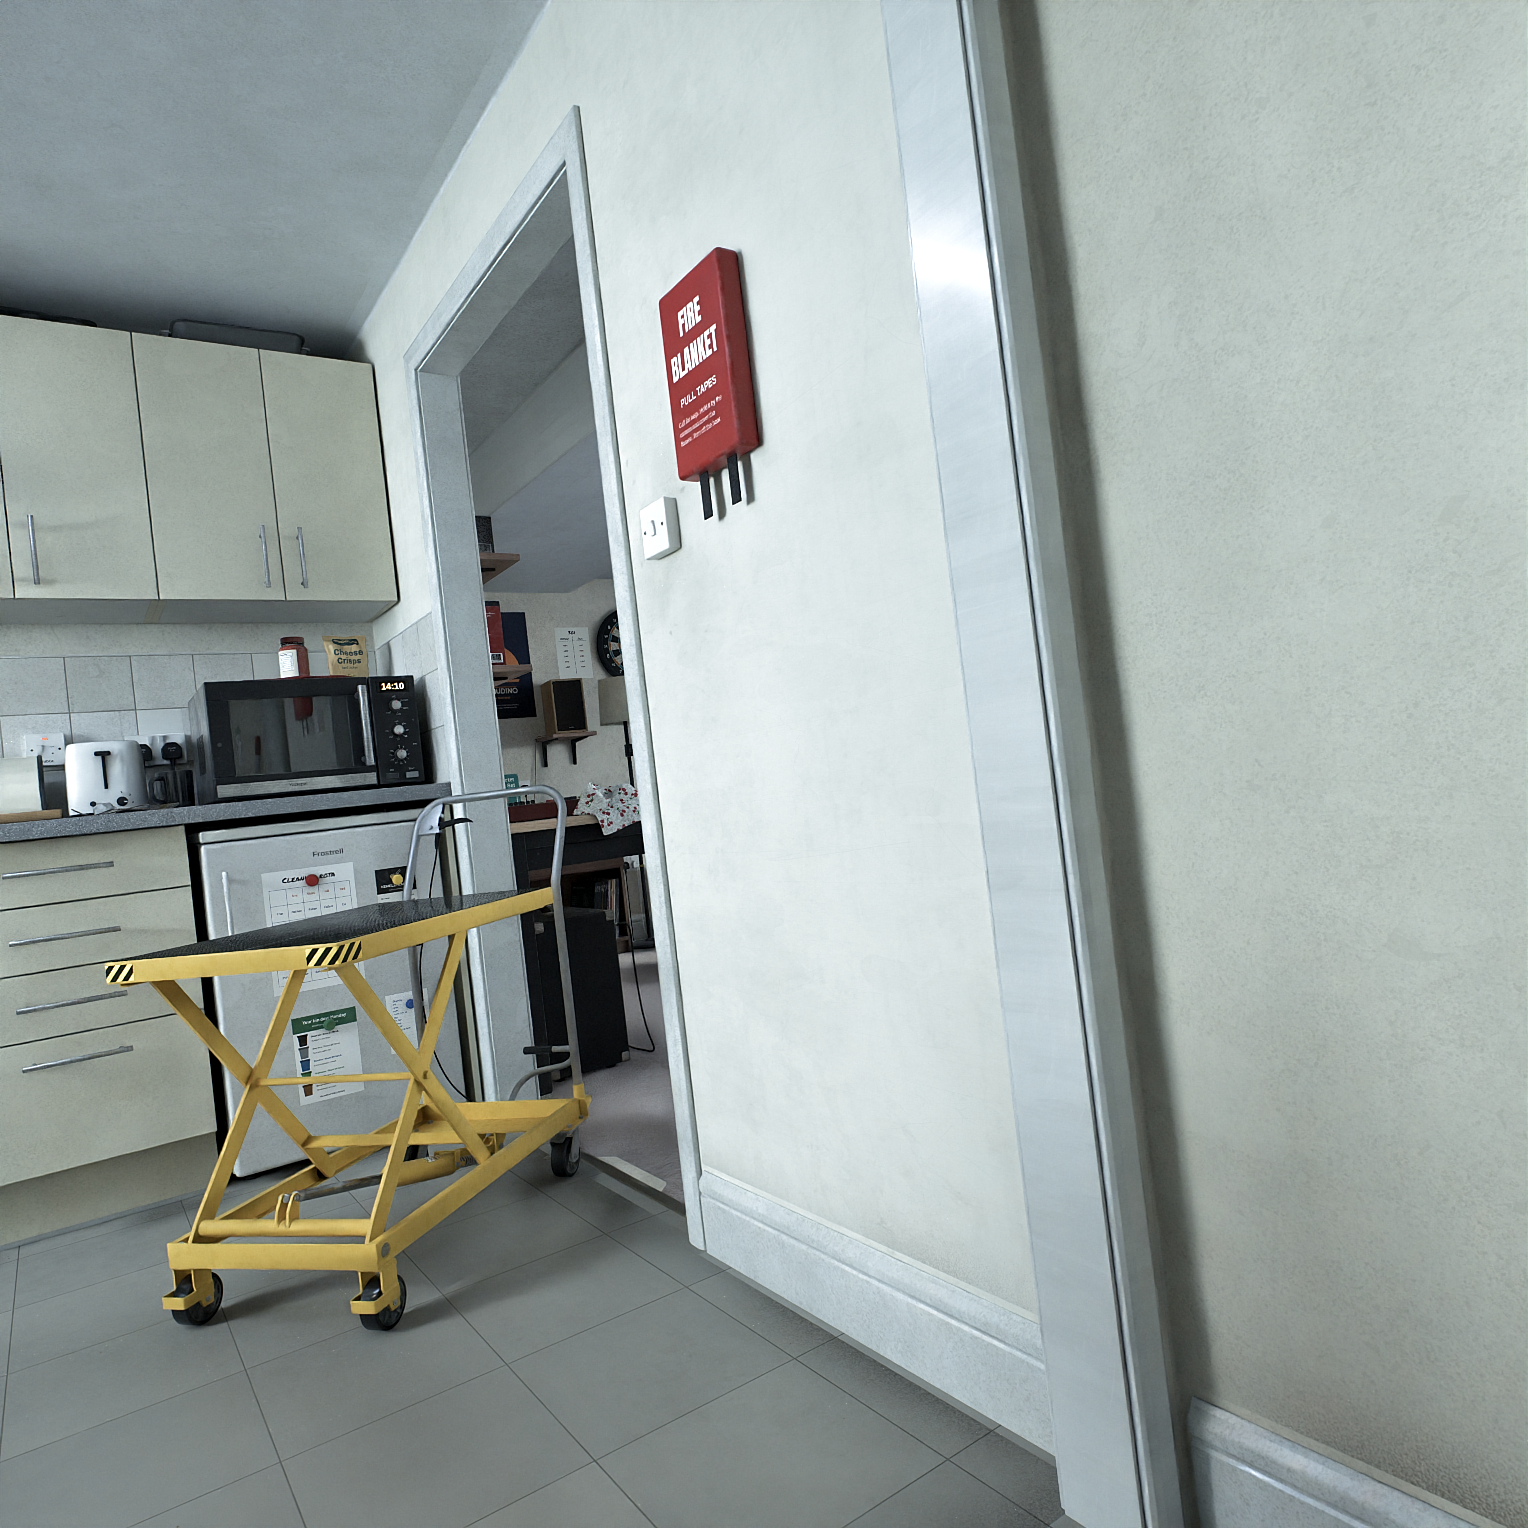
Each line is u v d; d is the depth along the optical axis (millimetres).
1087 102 1018
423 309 2649
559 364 3625
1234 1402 1008
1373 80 808
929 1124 1336
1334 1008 896
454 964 1994
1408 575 818
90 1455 1418
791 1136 1599
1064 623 1032
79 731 2822
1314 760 891
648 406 1764
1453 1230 833
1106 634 1053
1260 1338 980
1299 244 865
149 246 2560
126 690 2891
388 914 2041
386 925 1805
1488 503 770
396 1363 1567
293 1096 2503
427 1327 1668
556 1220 2044
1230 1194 992
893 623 1310
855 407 1334
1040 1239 1091
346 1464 1330
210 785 2624
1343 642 863
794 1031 1568
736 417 1487
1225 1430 1005
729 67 1493
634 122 1721
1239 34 890
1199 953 997
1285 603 900
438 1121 2441
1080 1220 1044
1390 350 815
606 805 3110
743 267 1507
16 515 2514
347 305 2956
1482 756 787
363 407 3005
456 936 2011
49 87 2003
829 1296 1527
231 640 3056
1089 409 1046
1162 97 953
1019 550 1035
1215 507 945
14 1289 2017
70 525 2575
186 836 2682
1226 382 926
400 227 2604
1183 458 967
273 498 2847
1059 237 1058
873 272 1285
